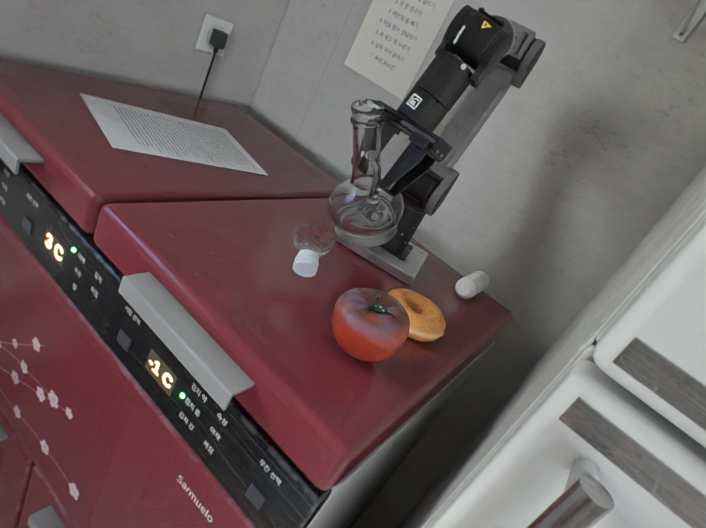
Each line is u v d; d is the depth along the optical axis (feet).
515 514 1.141
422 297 2.424
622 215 3.079
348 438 1.552
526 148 3.332
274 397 1.616
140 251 1.908
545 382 1.427
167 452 2.007
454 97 2.010
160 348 1.925
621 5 2.919
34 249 2.371
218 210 2.433
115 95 3.073
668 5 2.797
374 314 1.809
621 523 1.016
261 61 4.395
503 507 1.155
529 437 1.100
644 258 1.558
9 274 2.562
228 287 1.928
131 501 2.224
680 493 0.943
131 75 3.561
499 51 1.953
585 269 3.243
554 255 3.337
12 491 2.988
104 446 2.284
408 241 2.903
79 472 2.463
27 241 2.398
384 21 3.755
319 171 3.764
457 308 2.820
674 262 0.920
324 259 2.536
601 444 1.009
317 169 3.782
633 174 3.014
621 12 2.924
